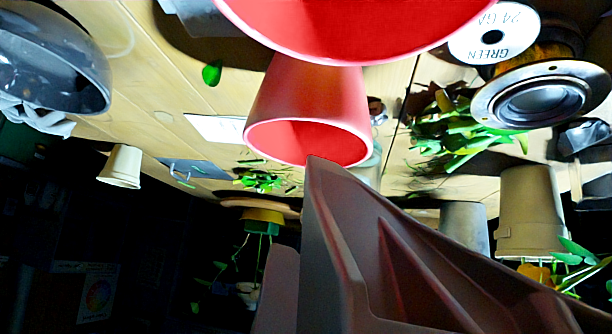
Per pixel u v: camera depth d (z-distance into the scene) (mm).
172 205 4545
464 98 286
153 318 3815
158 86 361
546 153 390
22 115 425
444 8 106
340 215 80
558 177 469
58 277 2144
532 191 416
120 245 2263
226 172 739
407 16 120
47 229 1742
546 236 384
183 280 4575
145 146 616
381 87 305
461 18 100
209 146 562
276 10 125
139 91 380
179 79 340
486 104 215
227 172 738
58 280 2143
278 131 283
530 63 167
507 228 423
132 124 500
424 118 307
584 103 181
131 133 547
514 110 220
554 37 178
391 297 61
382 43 126
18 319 1688
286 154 287
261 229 1004
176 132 512
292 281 124
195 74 326
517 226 414
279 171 666
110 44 286
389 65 269
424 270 57
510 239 419
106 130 548
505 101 198
